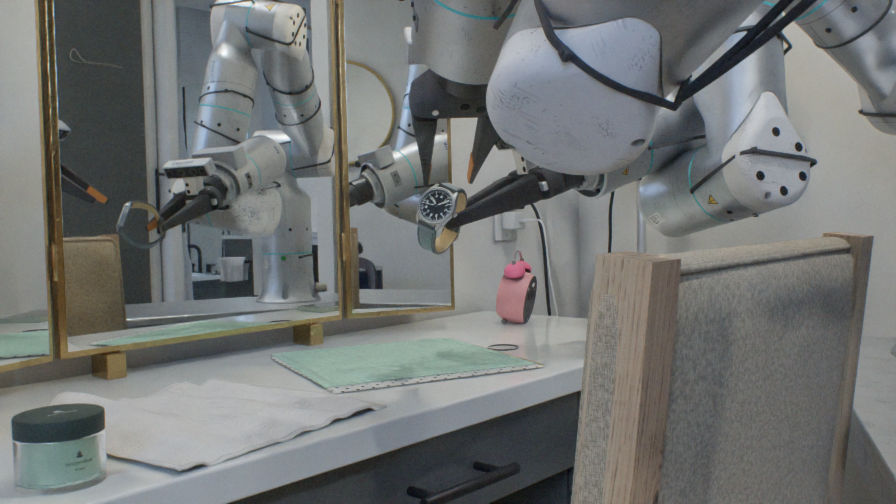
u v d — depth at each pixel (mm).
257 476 636
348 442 705
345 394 852
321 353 1087
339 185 1299
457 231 933
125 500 556
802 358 632
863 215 1435
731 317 524
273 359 1060
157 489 573
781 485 650
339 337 1260
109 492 558
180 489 586
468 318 1457
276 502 674
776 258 593
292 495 686
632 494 448
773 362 586
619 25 408
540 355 1060
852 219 1447
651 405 452
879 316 1425
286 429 693
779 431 625
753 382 561
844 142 1450
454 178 1506
